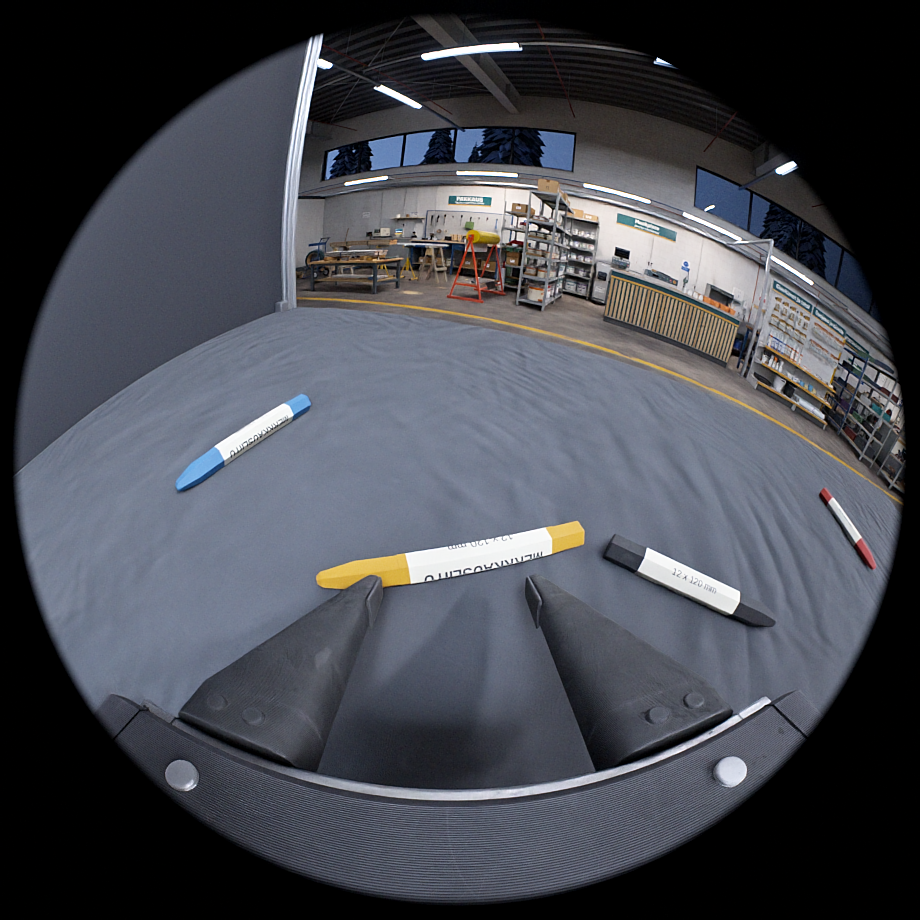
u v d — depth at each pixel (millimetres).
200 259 317
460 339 401
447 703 97
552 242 4225
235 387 270
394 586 136
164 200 203
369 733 84
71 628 63
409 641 116
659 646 113
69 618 66
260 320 472
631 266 6422
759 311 3526
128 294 226
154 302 274
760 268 4645
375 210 7976
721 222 4591
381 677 102
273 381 281
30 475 122
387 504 174
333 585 124
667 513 183
